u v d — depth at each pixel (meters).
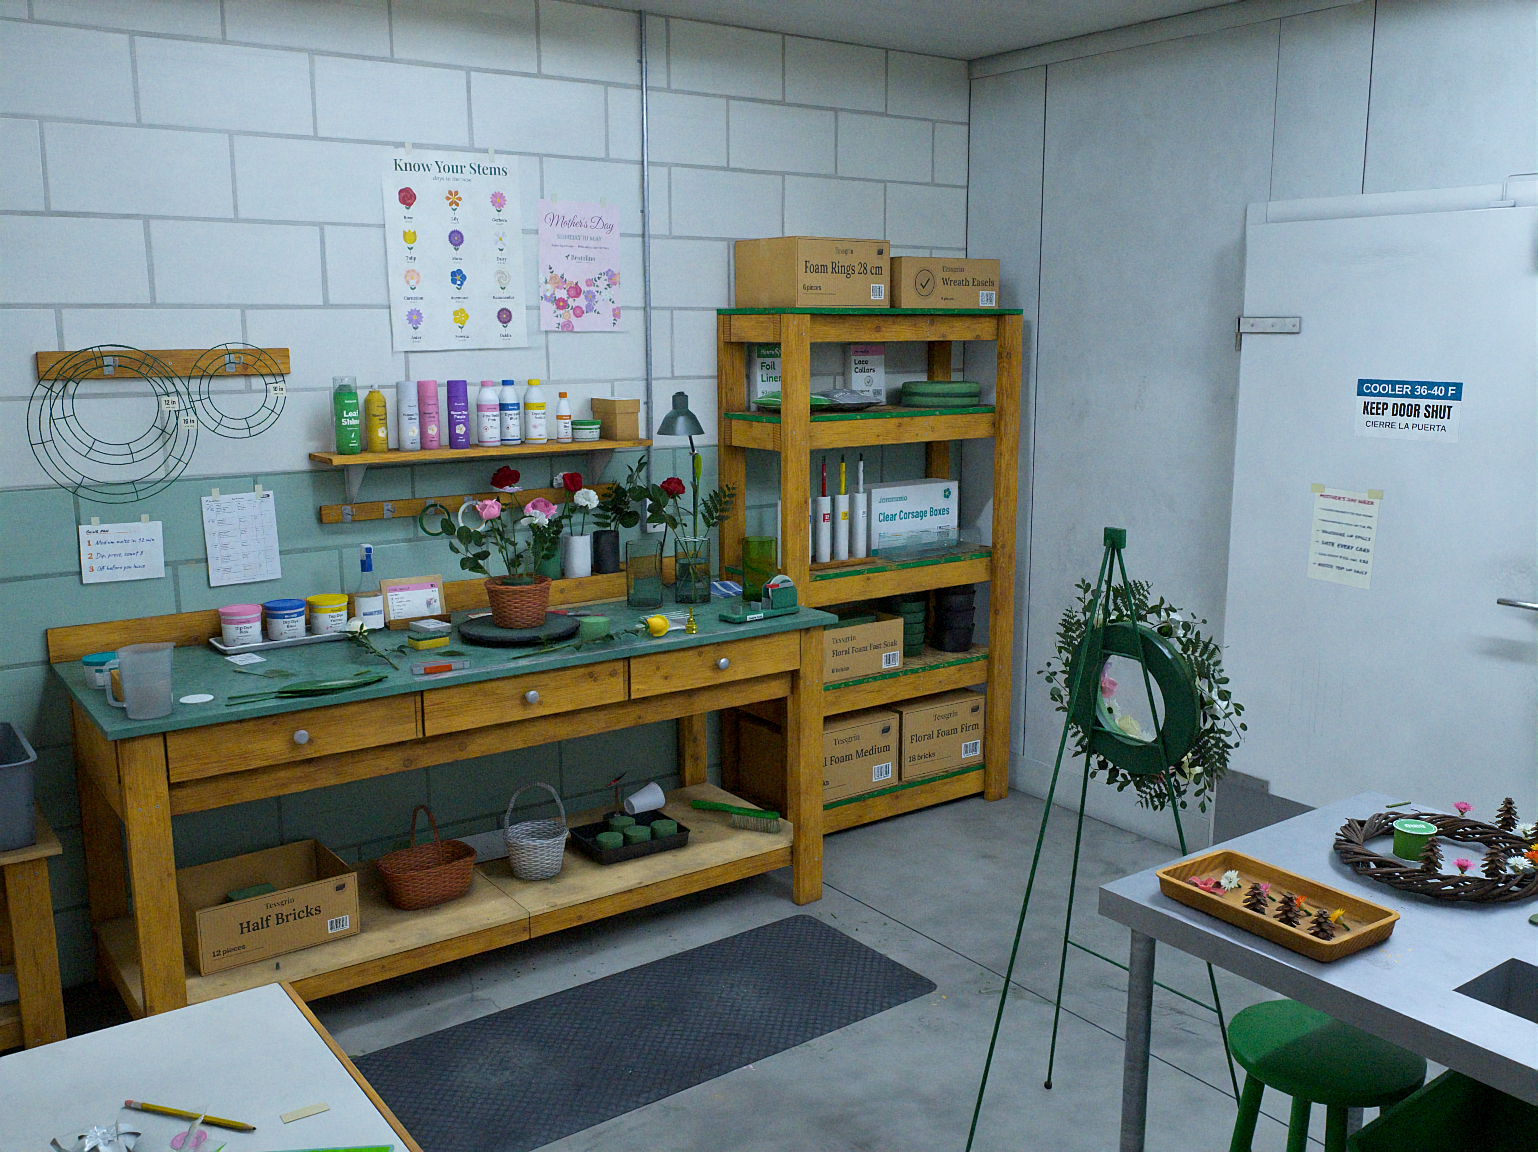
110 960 3.460
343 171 3.777
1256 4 4.052
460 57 3.920
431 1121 3.054
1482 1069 1.647
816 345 4.816
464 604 4.160
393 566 4.033
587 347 4.295
